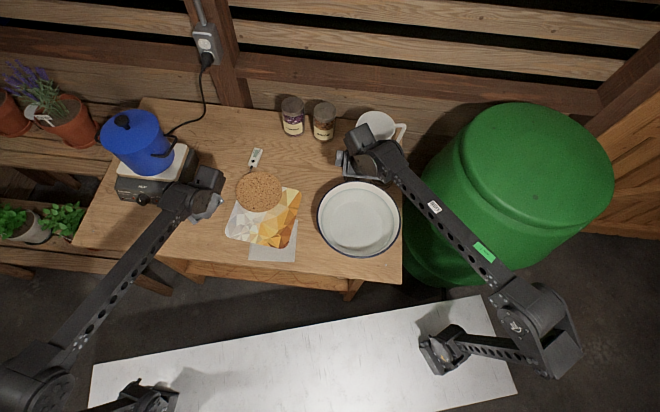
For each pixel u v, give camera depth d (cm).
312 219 98.7
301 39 99.2
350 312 169.1
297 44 100.9
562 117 90.9
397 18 89.8
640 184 142.3
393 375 94.6
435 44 95.7
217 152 108.4
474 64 100.5
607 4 300.3
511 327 51.2
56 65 120.6
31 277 169.8
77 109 107.1
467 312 103.5
